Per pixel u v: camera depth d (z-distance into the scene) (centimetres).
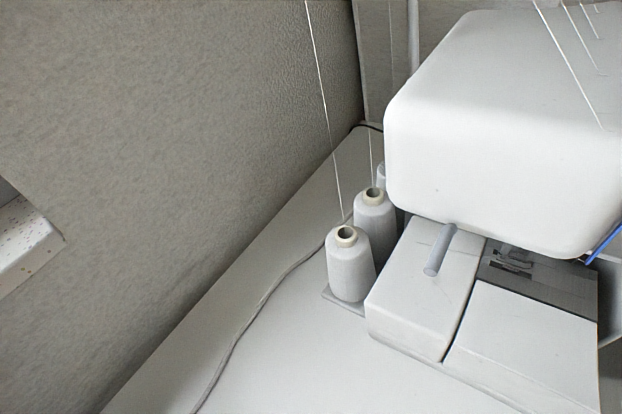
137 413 33.9
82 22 25.4
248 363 36.6
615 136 12.4
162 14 31.3
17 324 27.6
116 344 38.0
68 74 25.9
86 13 25.4
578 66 17.1
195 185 42.8
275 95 50.6
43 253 25.7
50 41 23.9
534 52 19.7
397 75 60.6
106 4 26.5
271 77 48.6
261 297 43.4
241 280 46.2
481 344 23.5
